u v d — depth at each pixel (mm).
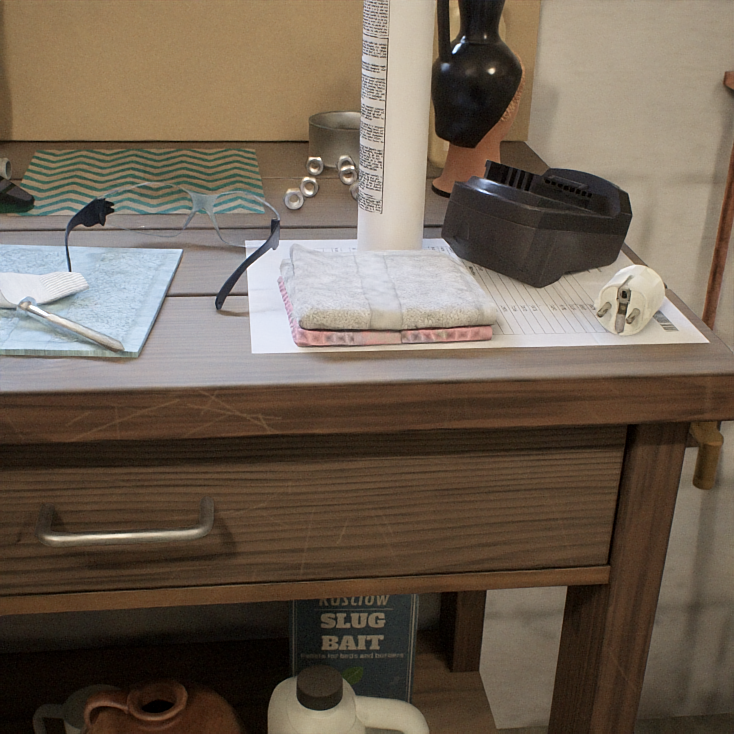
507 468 718
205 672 1366
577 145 1198
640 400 669
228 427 642
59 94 1087
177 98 1103
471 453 709
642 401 670
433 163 1072
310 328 675
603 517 745
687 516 1442
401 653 1273
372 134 770
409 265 749
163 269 784
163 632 1420
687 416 679
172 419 636
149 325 694
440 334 688
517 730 1567
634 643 796
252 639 1426
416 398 649
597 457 723
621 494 745
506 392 655
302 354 672
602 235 806
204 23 1074
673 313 749
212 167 1043
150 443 677
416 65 747
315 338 676
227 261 815
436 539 736
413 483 714
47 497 685
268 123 1125
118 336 677
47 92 1085
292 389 637
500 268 793
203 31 1077
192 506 701
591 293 778
